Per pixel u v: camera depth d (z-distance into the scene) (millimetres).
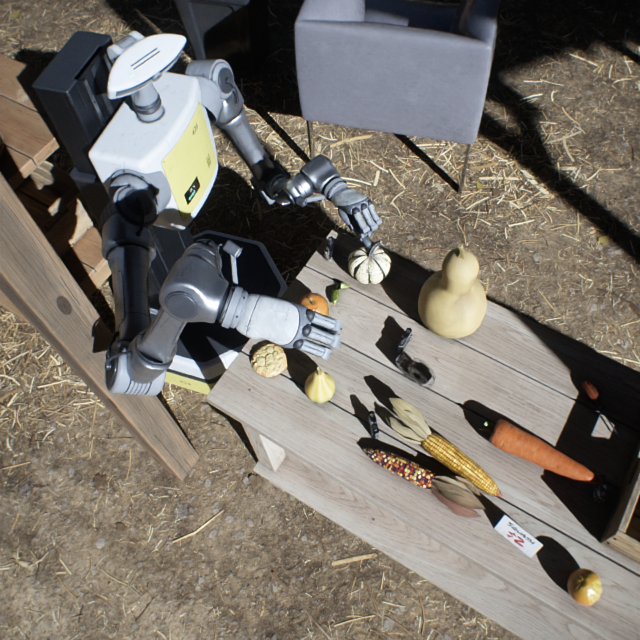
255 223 2614
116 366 1152
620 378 1421
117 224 1317
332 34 2118
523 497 1299
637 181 2618
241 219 2629
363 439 1384
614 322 2283
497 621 1609
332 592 1873
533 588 1208
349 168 2742
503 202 2598
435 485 1281
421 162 2737
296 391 1452
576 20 3194
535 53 3073
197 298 902
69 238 2255
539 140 2768
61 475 2106
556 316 2309
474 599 1640
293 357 1498
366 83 2243
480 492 1310
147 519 2015
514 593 1641
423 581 1874
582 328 2278
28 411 2234
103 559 1958
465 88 2151
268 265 2183
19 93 1875
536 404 1402
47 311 1162
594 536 1250
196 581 1910
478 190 2638
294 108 2958
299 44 2186
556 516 1275
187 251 967
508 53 3083
